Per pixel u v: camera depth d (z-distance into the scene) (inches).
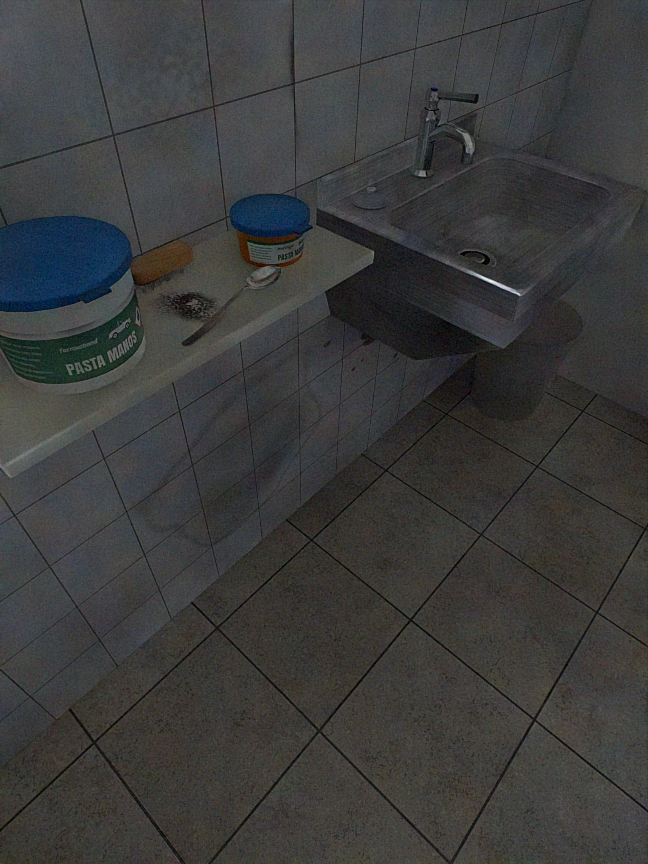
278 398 46.53
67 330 20.53
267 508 55.30
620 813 42.24
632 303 65.64
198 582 52.27
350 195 39.08
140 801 42.02
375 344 54.97
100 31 22.46
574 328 65.16
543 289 33.41
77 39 21.98
